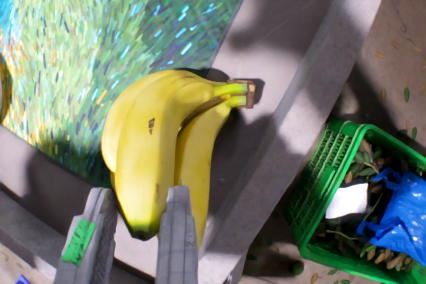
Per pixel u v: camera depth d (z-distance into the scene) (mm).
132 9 311
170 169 178
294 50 309
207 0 306
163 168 169
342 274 1089
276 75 314
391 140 706
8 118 336
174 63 317
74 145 335
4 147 344
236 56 314
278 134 253
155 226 150
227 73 317
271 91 317
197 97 247
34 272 1180
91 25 315
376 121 1002
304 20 304
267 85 316
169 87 225
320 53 242
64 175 342
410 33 946
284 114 259
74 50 320
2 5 316
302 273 1095
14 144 342
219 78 318
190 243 126
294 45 309
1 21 319
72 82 325
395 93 983
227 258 270
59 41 319
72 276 106
